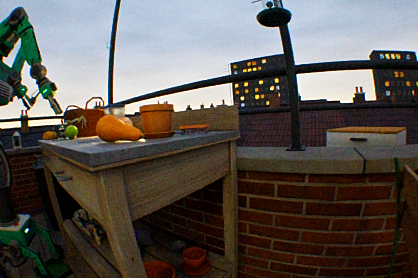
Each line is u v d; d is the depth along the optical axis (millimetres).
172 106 519
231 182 655
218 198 769
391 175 391
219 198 766
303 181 573
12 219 561
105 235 858
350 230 468
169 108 504
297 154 634
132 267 290
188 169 471
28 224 656
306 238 563
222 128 689
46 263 691
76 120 856
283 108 754
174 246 779
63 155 357
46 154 738
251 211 688
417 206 143
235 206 672
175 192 428
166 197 403
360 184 459
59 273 674
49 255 813
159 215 1005
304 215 571
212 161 564
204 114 729
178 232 930
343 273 459
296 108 713
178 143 406
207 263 673
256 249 680
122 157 289
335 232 501
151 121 488
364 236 433
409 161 335
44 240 968
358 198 460
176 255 748
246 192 696
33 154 1444
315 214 548
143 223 1057
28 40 467
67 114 862
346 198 486
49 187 871
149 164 369
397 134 949
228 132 598
